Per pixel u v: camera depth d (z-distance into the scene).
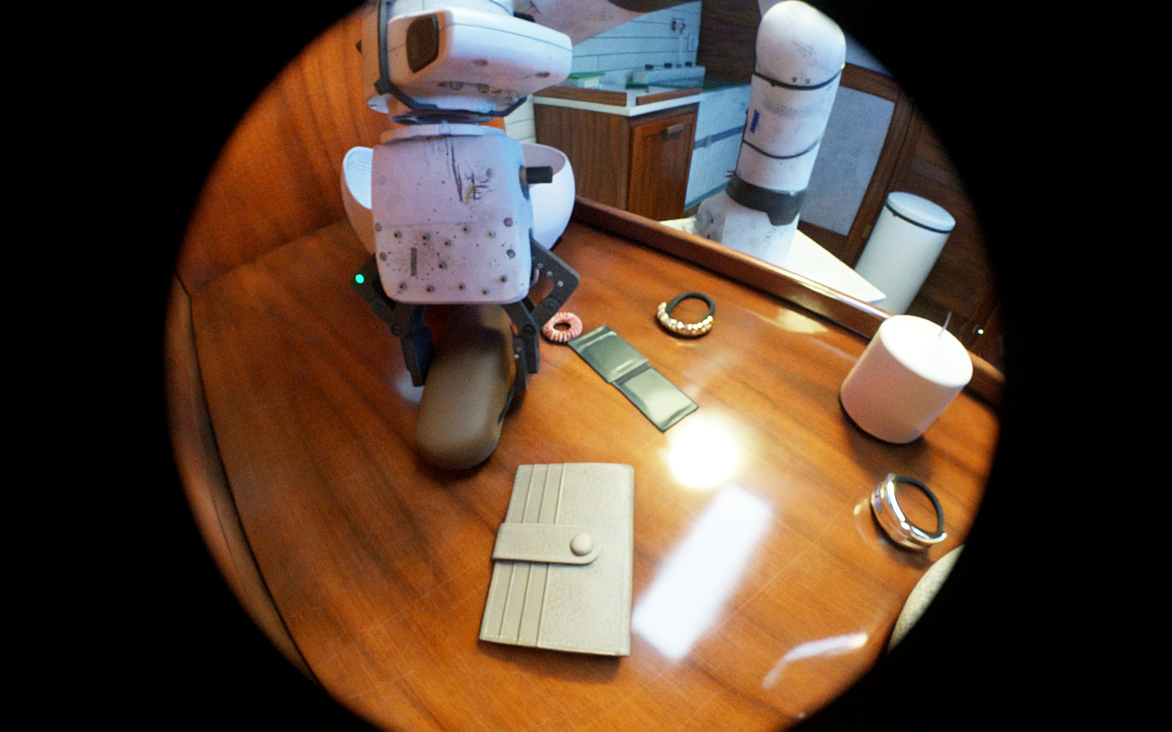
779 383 0.295
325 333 0.351
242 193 0.427
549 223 0.330
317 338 0.345
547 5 0.190
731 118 1.783
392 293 0.233
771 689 0.153
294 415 0.278
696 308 0.367
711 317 0.338
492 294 0.229
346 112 0.480
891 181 1.669
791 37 0.328
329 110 0.461
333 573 0.195
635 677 0.162
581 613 0.170
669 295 0.384
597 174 1.376
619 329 0.346
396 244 0.217
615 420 0.272
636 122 1.222
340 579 0.193
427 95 0.174
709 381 0.298
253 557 0.203
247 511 0.218
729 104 1.701
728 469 0.242
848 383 0.269
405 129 0.177
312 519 0.218
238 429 0.267
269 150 0.427
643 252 0.448
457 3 0.151
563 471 0.226
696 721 0.147
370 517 0.221
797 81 0.368
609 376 0.301
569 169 0.353
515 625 0.170
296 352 0.332
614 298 0.381
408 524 0.218
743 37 1.750
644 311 0.365
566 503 0.212
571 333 0.330
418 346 0.260
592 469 0.224
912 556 0.192
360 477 0.240
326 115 0.462
